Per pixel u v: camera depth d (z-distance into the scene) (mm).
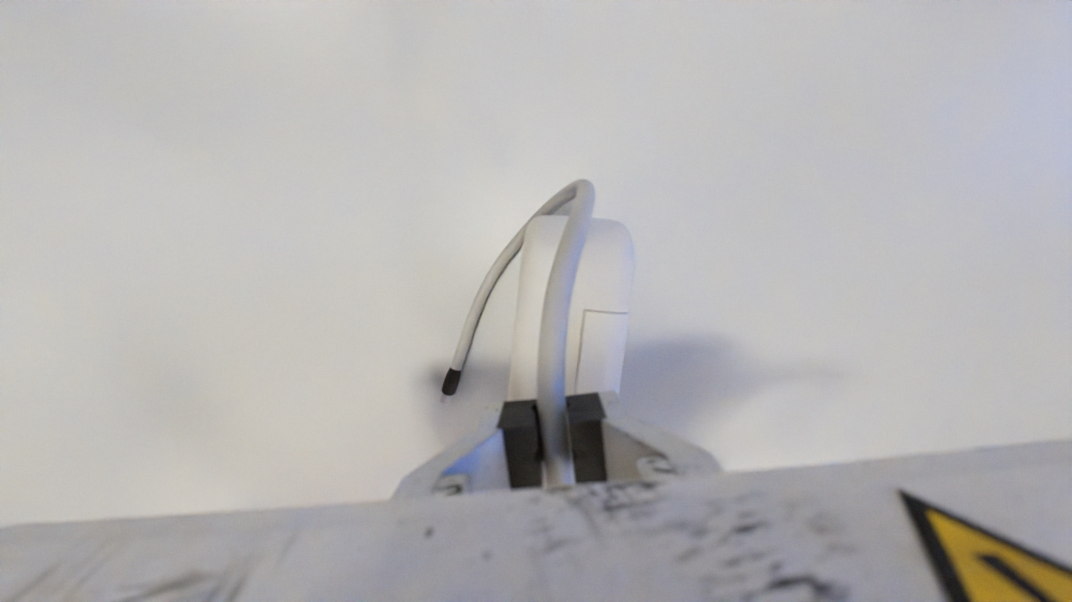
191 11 207
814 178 207
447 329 221
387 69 207
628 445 70
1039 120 201
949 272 210
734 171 208
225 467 234
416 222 215
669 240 213
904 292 212
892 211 208
